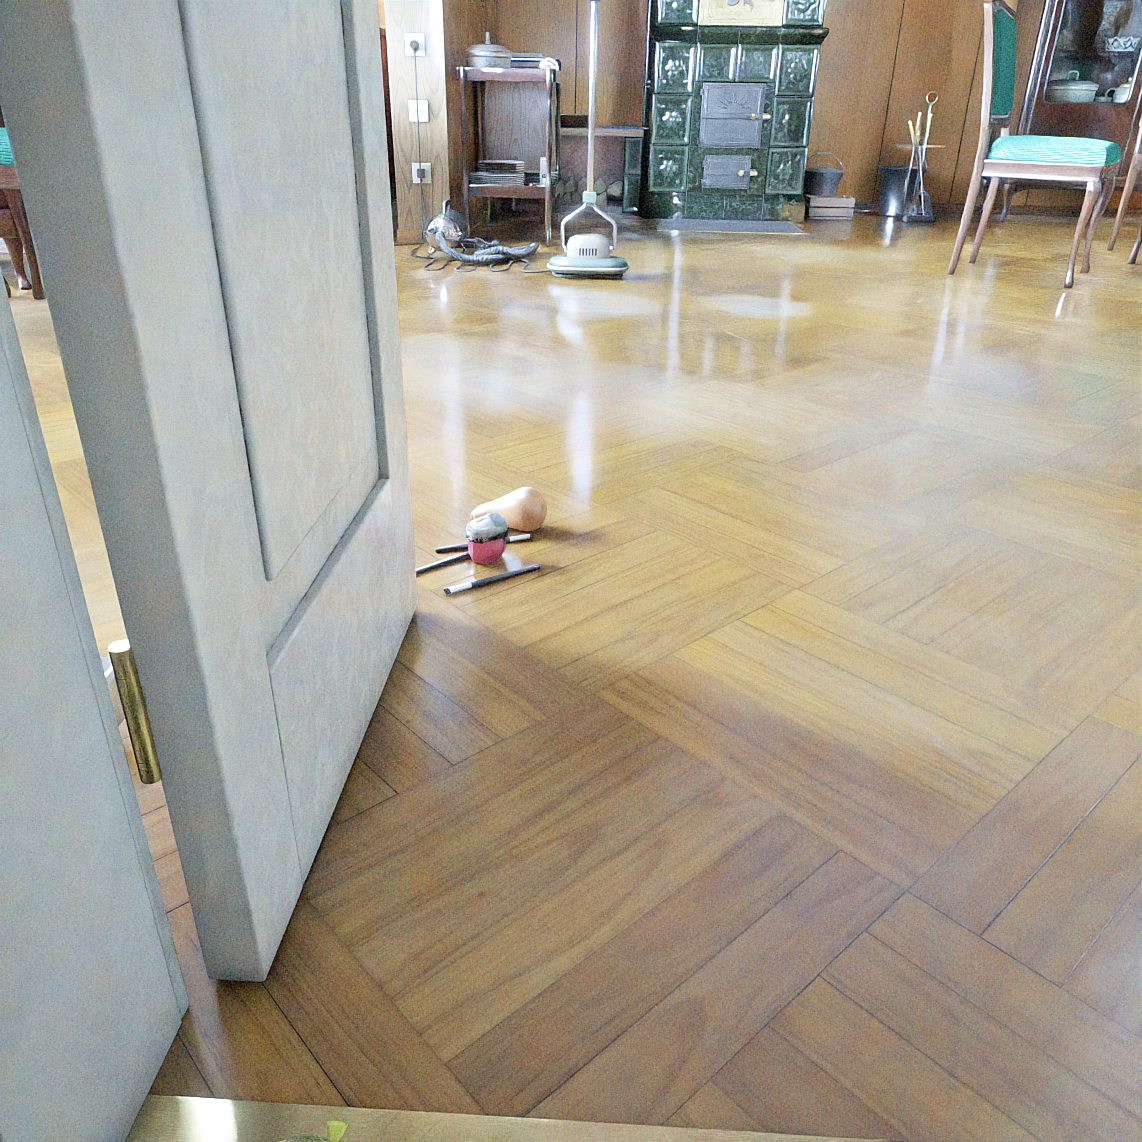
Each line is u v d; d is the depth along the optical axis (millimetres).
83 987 530
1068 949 732
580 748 951
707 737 971
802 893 780
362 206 892
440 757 934
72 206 437
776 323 2822
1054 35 5016
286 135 675
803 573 1315
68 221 440
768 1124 603
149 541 517
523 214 5433
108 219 438
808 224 5199
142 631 545
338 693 848
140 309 466
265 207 640
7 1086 464
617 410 1998
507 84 4731
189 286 519
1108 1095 624
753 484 1620
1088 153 3270
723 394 2121
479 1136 590
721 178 5223
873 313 2982
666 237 4598
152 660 554
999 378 2285
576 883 786
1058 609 1231
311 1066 634
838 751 953
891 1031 665
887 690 1054
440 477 1627
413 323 2743
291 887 735
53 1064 503
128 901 578
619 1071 634
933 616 1209
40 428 470
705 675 1076
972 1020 674
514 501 1394
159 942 622
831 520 1485
